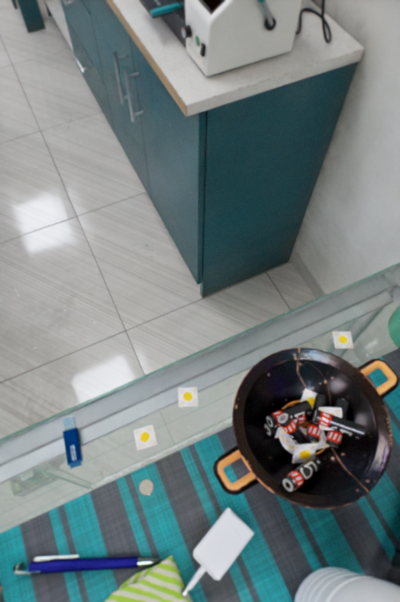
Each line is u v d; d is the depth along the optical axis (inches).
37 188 76.59
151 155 57.13
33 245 70.50
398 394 20.07
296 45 38.26
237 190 46.87
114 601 16.22
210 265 58.04
